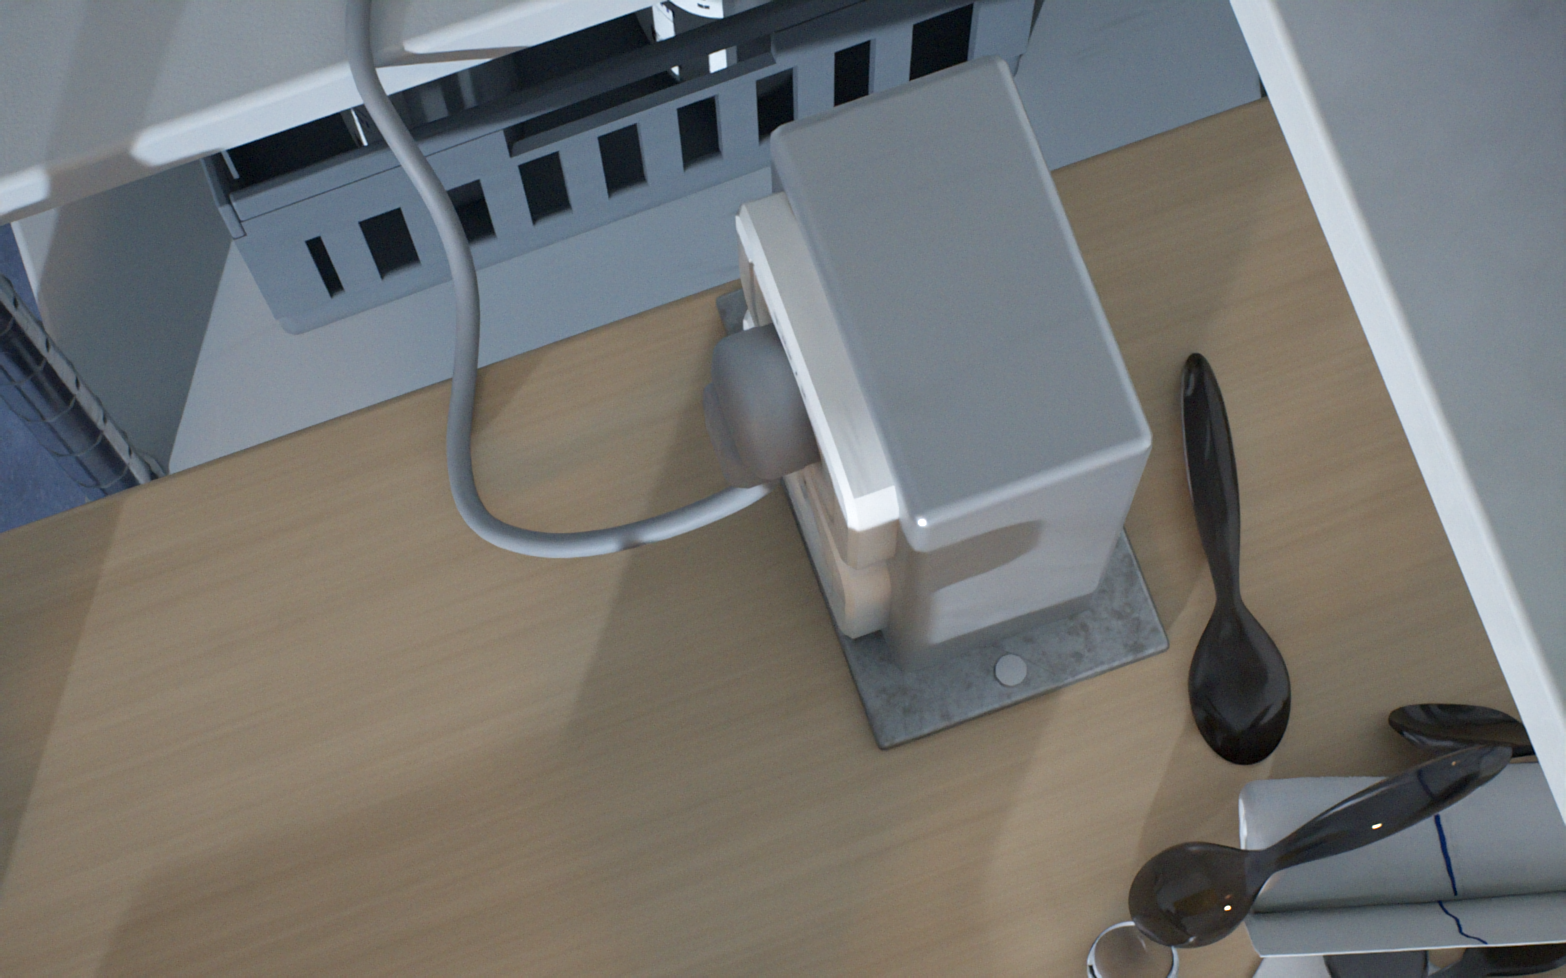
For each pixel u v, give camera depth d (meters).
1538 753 0.531
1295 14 0.536
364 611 1.068
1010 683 1.053
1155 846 1.051
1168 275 1.088
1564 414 0.523
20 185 1.058
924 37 1.457
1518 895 1.026
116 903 1.050
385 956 1.046
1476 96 0.533
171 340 1.439
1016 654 1.057
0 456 1.964
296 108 1.075
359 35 1.056
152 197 1.452
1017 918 1.047
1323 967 1.042
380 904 1.049
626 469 1.076
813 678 1.062
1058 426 0.873
